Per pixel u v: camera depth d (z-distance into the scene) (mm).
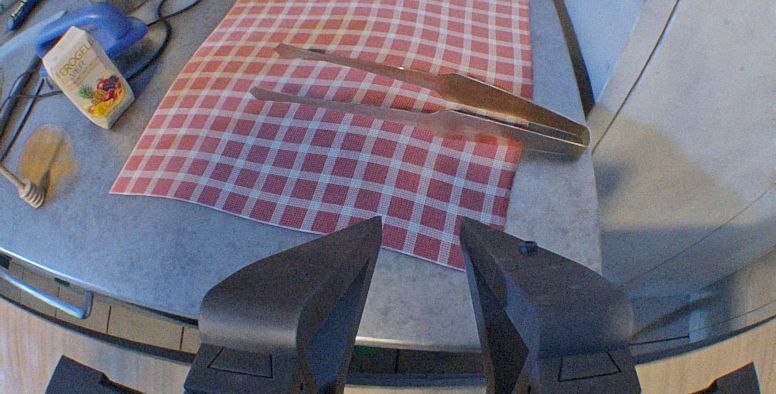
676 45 225
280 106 300
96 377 60
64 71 223
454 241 248
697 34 208
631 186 426
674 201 449
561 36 329
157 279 243
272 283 82
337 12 347
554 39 327
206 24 356
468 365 1023
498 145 277
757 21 166
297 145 283
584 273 84
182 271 246
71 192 277
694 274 791
